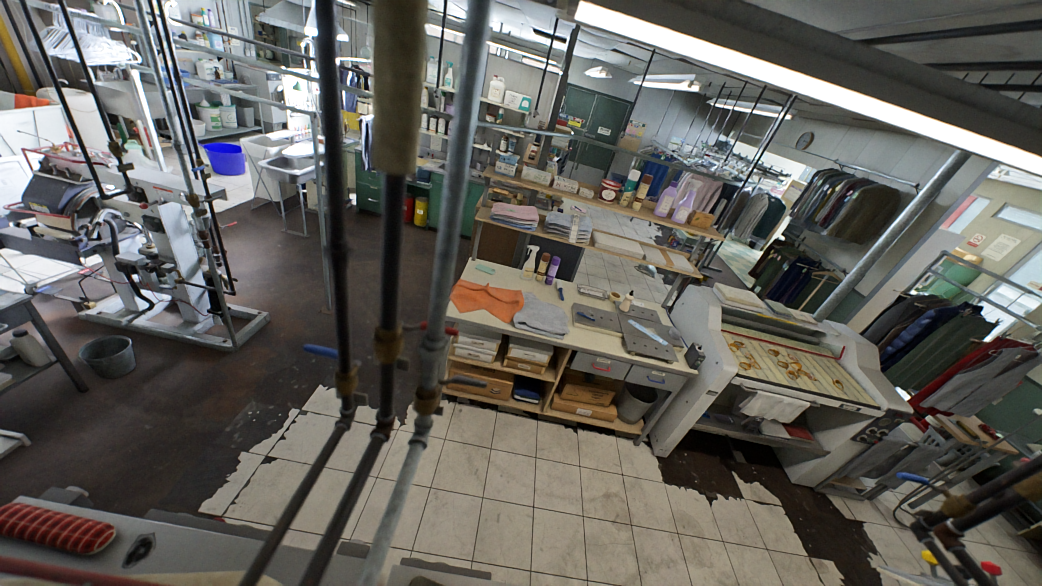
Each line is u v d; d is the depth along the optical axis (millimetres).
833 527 2546
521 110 4221
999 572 937
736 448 2949
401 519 1902
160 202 2000
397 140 372
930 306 2383
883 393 2305
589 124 8115
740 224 5726
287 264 3472
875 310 4246
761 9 726
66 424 1859
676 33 744
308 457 2042
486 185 2362
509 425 2576
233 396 2229
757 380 2176
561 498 2222
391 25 315
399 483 586
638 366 2213
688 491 2492
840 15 1429
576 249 3995
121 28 1878
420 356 2918
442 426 2431
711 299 2534
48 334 1776
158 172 2047
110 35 4522
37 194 1902
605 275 5106
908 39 1151
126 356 2122
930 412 2373
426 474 2135
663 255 2471
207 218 2127
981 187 6167
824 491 2758
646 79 4266
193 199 1719
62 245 2009
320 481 1954
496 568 1826
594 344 2199
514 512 2081
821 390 2239
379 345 538
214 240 2348
